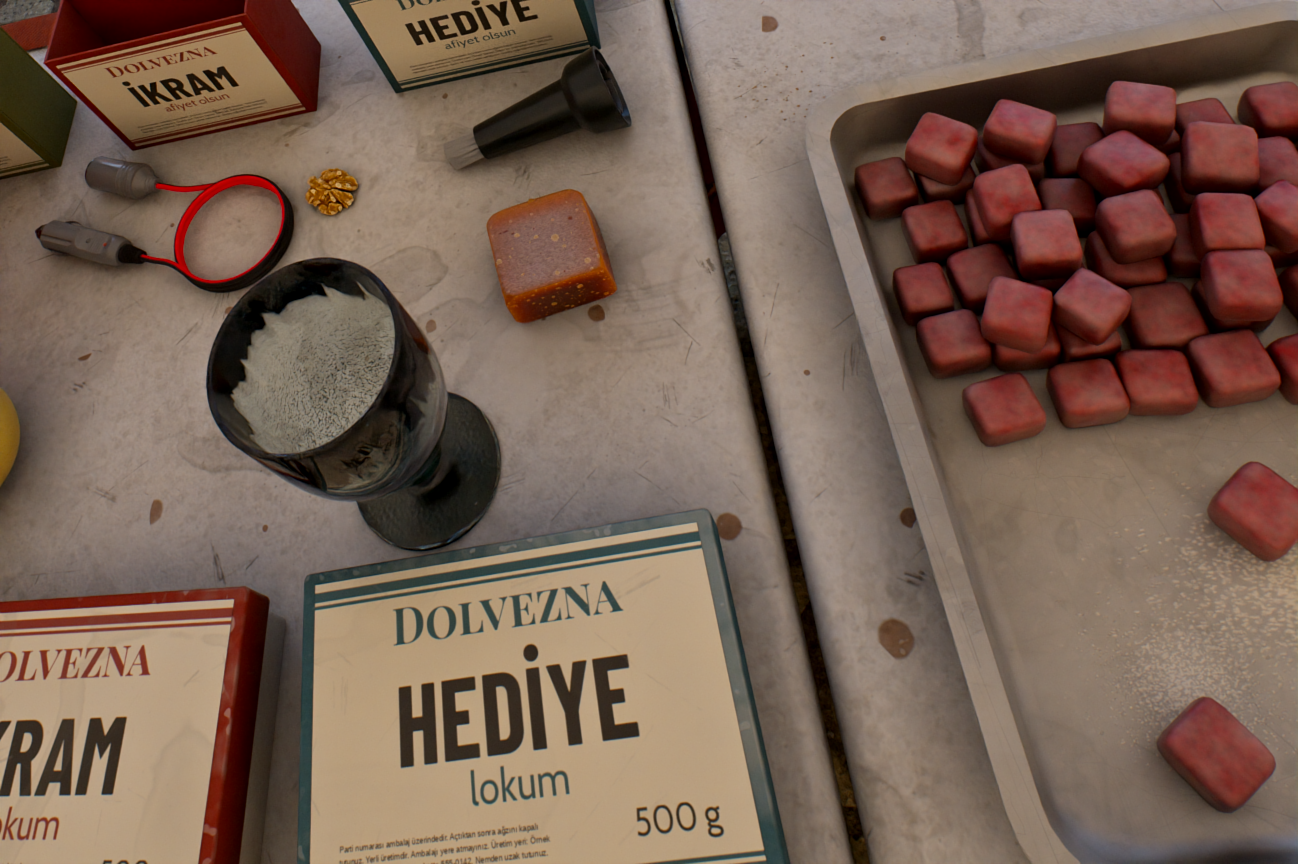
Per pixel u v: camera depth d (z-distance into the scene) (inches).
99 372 25.84
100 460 24.32
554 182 25.45
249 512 22.52
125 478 23.86
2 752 18.92
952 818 16.22
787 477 20.07
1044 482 18.57
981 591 17.64
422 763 16.93
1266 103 20.63
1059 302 18.64
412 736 17.21
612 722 16.53
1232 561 17.12
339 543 21.55
